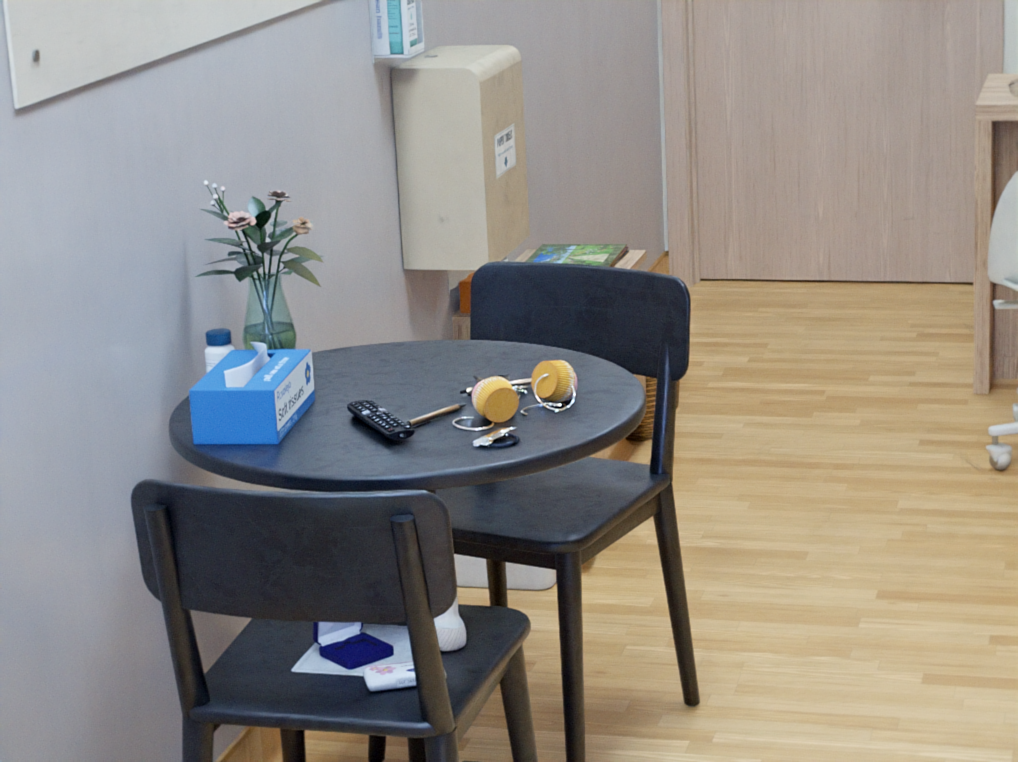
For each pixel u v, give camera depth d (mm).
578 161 5895
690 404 5804
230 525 2838
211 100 3530
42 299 2997
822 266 6987
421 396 3331
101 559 3191
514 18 5248
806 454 5359
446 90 4355
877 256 6933
